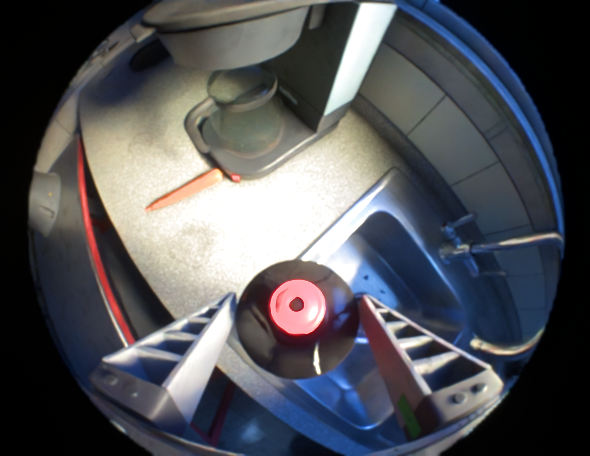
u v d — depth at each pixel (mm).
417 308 560
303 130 385
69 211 417
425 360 53
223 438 1005
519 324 367
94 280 399
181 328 74
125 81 425
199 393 56
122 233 359
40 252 367
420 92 305
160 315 861
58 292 365
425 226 420
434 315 503
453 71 224
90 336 365
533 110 133
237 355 344
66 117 438
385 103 389
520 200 252
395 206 420
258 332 96
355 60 224
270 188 404
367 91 401
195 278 362
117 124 398
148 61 425
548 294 219
